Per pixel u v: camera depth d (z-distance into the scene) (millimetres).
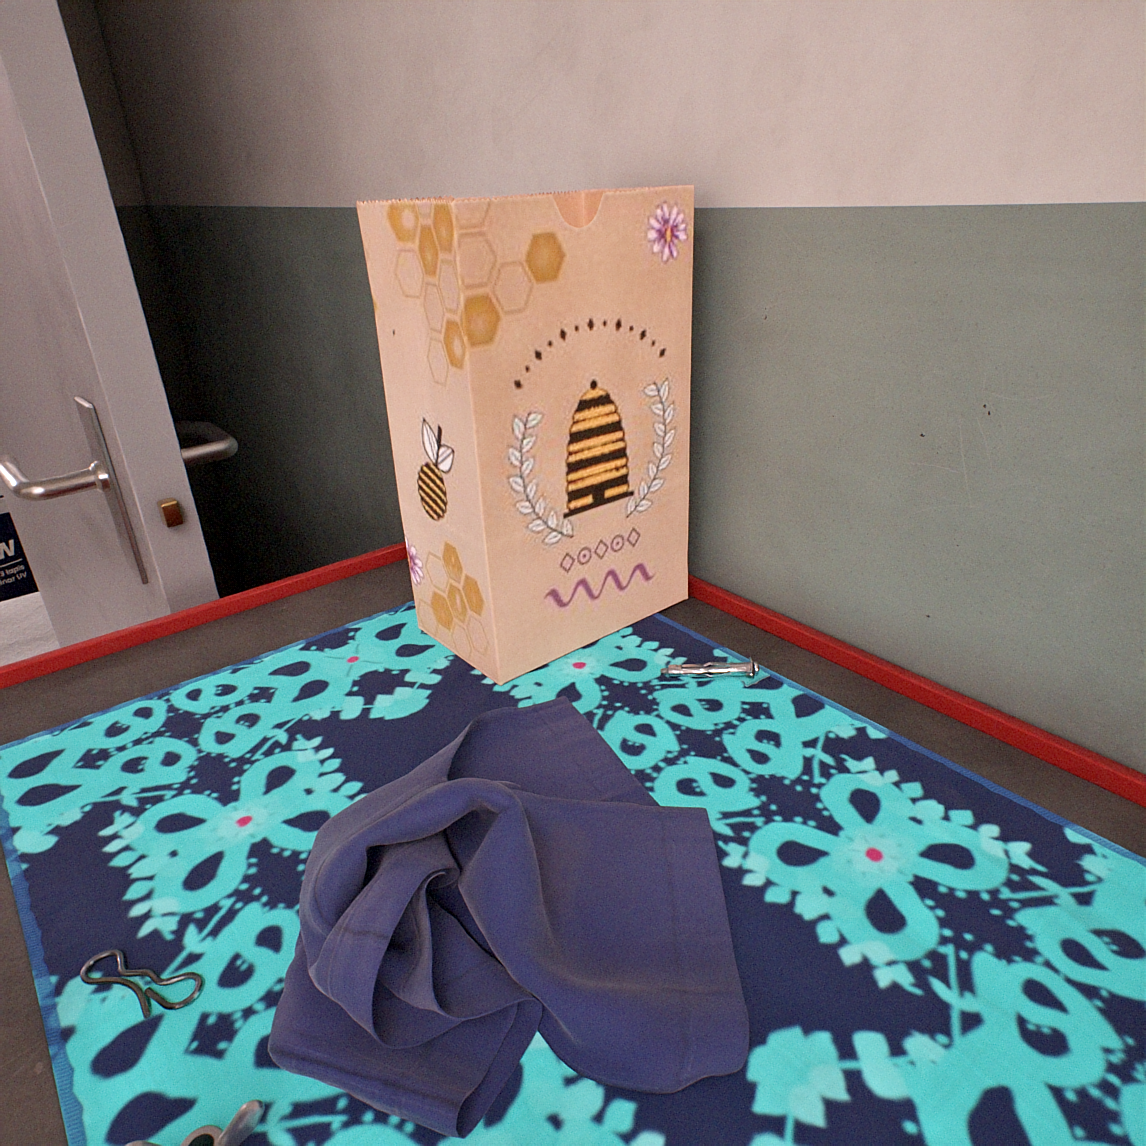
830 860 342
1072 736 392
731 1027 267
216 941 320
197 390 1480
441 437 438
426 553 490
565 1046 272
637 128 490
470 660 488
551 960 289
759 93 420
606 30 486
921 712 432
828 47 385
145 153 1283
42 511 1058
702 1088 261
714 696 451
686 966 297
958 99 348
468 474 422
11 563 5336
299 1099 264
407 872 296
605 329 439
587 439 455
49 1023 293
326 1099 264
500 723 428
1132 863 335
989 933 308
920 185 371
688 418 498
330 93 769
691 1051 259
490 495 422
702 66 442
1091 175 320
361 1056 265
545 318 414
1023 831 353
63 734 448
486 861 304
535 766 401
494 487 422
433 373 426
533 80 548
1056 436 357
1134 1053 267
